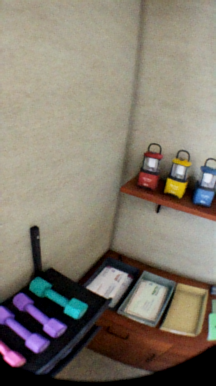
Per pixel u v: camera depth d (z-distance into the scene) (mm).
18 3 273
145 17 750
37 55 379
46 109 459
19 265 500
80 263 870
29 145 445
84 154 662
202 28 621
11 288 481
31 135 442
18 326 330
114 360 820
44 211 552
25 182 462
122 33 661
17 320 373
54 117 492
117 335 656
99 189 831
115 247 1159
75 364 815
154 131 891
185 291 820
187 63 723
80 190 699
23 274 522
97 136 705
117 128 833
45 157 503
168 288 857
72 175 632
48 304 455
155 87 837
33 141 452
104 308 453
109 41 602
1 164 387
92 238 909
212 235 818
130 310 724
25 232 499
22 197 464
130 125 948
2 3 243
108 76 661
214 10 544
